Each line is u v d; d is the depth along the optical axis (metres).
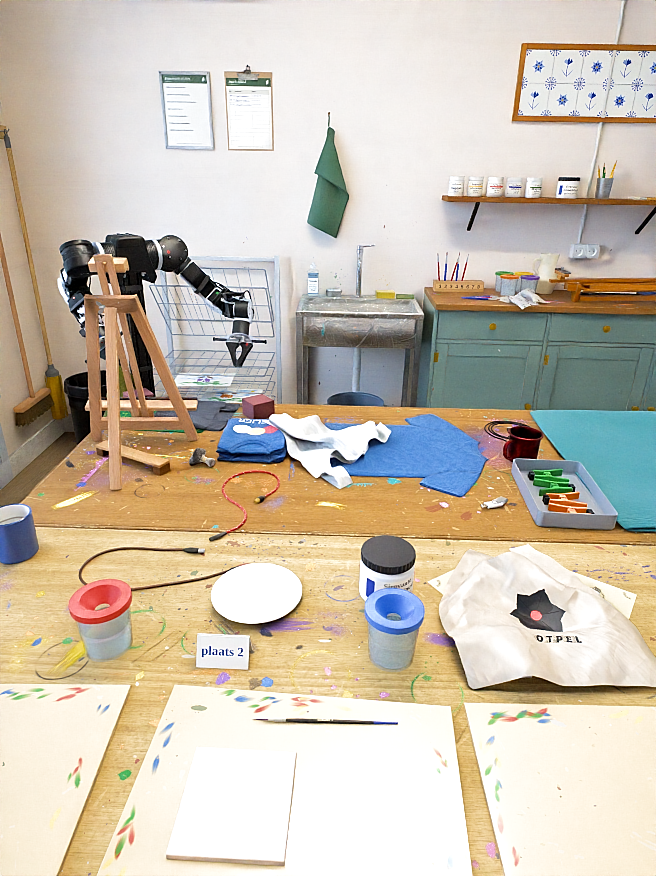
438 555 1.147
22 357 2.911
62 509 1.281
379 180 2.845
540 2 2.530
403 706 0.809
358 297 3.002
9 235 2.853
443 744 0.756
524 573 1.002
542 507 1.316
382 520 1.261
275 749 0.745
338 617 0.981
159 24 2.604
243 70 2.669
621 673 0.852
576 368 2.773
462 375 2.804
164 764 0.724
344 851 0.634
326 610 0.997
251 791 0.685
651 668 0.862
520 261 2.984
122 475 1.429
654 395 2.811
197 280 2.023
